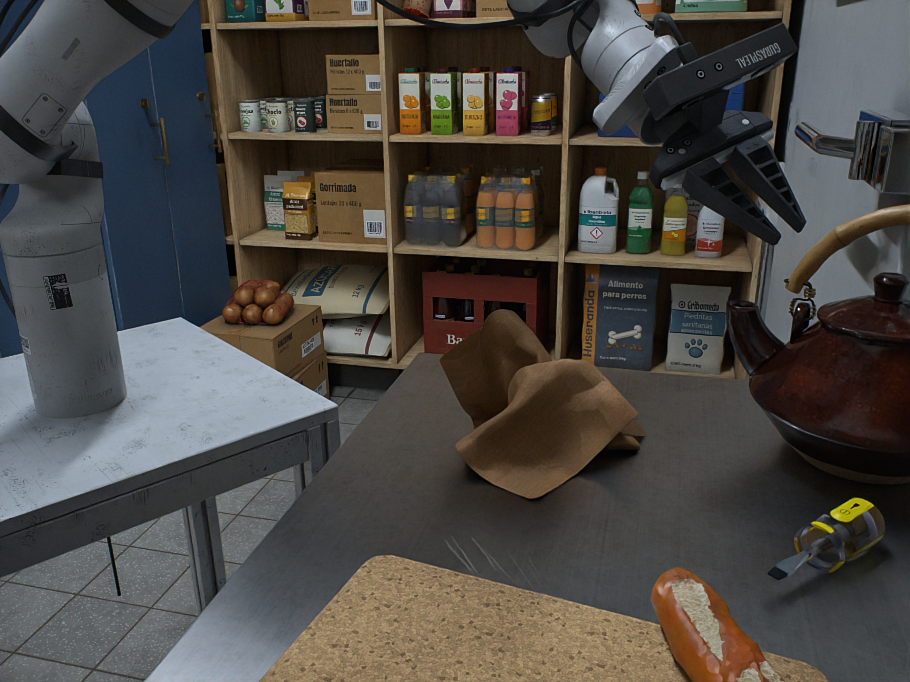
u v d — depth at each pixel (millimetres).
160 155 2408
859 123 833
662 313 3030
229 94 2740
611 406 618
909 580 492
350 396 2947
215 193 2716
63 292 793
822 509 568
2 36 2083
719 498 583
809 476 611
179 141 2495
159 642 1746
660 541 534
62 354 812
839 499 580
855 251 1029
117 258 2254
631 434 655
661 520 557
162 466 740
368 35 2960
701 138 683
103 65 700
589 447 622
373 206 2739
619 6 732
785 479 607
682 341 2734
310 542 538
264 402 865
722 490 593
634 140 2416
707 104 659
